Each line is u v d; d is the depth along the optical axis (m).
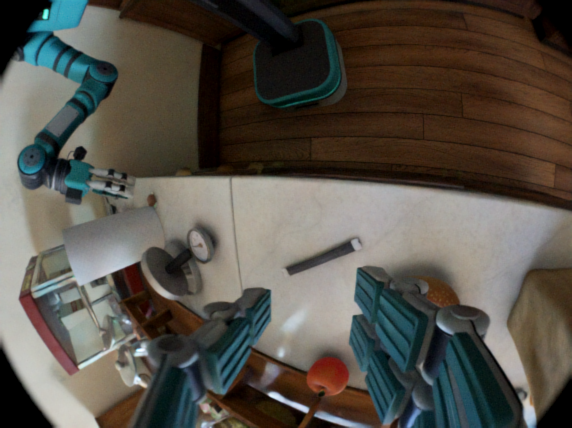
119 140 0.801
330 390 0.201
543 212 0.096
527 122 0.503
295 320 0.270
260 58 0.861
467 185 0.412
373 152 0.976
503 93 0.541
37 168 0.147
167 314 0.494
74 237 0.233
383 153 0.952
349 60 0.896
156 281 0.275
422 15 0.614
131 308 0.474
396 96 0.843
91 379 0.530
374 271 0.081
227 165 0.713
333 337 0.245
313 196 0.214
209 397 0.264
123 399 0.681
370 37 0.800
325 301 0.237
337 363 0.228
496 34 0.427
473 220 0.141
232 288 0.321
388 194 0.177
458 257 0.153
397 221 0.178
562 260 0.082
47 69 0.288
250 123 1.287
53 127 0.178
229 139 1.404
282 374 0.310
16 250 0.300
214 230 0.307
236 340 0.054
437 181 0.463
